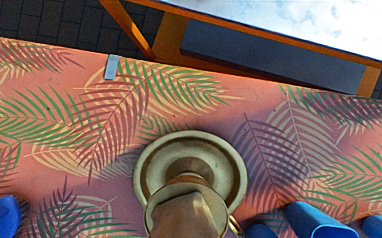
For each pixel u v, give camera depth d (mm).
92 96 383
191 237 144
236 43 947
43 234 392
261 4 439
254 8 439
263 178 382
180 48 953
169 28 1050
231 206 351
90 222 390
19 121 387
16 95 385
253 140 380
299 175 381
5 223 356
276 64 947
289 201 383
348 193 381
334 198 381
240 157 348
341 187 380
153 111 382
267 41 945
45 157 388
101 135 385
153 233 165
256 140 380
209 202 222
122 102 382
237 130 380
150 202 223
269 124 379
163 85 380
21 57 383
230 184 365
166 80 380
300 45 474
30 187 390
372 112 375
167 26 1050
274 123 379
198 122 381
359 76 943
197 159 361
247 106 379
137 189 352
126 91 382
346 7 436
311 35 439
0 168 390
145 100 382
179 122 382
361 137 377
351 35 438
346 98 376
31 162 389
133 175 352
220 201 222
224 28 946
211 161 365
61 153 387
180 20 1048
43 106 385
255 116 379
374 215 374
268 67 948
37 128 386
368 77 1041
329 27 438
